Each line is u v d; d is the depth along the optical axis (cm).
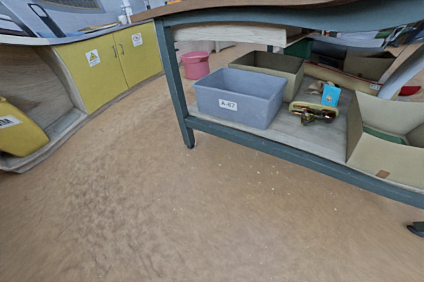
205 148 117.4
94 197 94.3
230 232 77.0
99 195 95.4
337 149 71.5
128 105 172.4
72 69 116.7
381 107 70.7
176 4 43.0
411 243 58.9
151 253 70.2
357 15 29.7
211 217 83.4
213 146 118.1
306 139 77.8
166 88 190.1
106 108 176.2
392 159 48.7
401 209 68.6
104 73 149.1
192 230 79.0
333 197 82.0
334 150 71.3
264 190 91.6
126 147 125.1
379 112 72.9
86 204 90.2
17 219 83.0
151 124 142.4
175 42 207.1
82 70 125.5
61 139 137.4
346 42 179.9
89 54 123.3
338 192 83.5
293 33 70.2
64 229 76.3
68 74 119.5
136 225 81.4
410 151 44.0
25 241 73.0
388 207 69.9
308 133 80.6
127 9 130.6
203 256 69.1
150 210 87.9
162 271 63.2
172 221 82.9
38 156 117.7
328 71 115.7
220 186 96.0
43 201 91.2
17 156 117.9
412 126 68.7
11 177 111.5
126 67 168.7
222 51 290.9
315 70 120.9
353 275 52.6
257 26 49.8
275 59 123.8
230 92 77.6
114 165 113.0
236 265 64.6
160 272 62.7
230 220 81.4
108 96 166.6
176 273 62.6
